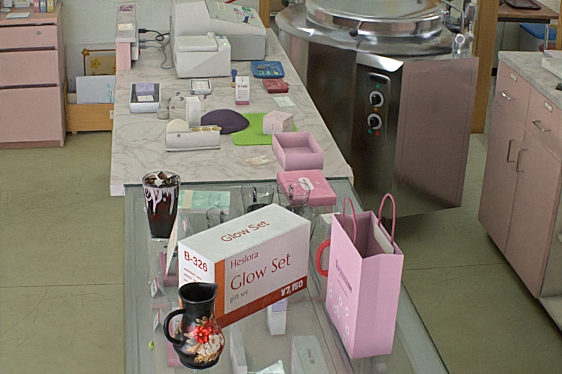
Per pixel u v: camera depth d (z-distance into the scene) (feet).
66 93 16.155
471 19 11.949
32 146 15.826
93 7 15.974
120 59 10.342
